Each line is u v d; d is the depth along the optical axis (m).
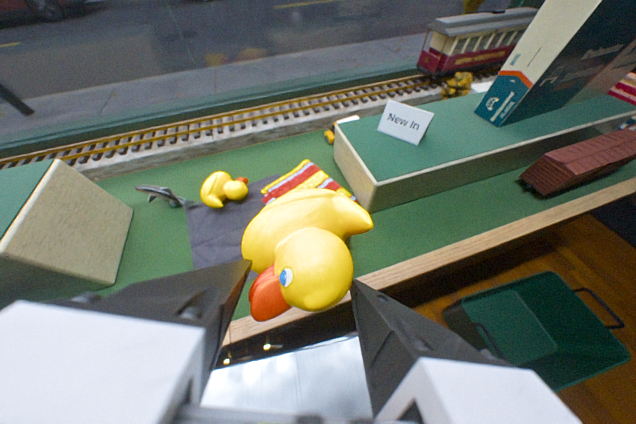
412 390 0.057
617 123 0.446
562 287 0.711
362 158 0.369
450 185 0.427
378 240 0.380
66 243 0.292
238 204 0.443
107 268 0.344
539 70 0.323
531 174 0.411
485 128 0.407
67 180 0.319
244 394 0.262
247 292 0.335
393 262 0.354
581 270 0.912
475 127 0.410
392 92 0.615
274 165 0.515
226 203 0.447
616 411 0.642
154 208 0.449
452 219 0.400
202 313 0.063
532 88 0.343
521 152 0.407
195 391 0.053
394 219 0.406
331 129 0.552
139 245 0.395
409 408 0.057
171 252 0.384
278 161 0.523
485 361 0.064
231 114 0.572
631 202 1.109
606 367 0.565
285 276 0.093
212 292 0.071
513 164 0.444
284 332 0.655
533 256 0.961
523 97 0.354
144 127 0.629
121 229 0.397
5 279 0.255
